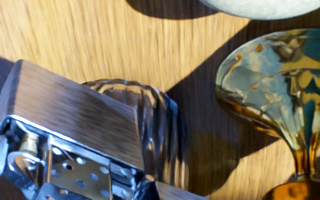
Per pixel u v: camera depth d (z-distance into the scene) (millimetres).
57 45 285
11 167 152
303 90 273
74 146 166
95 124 179
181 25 271
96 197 152
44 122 166
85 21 272
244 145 337
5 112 163
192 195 174
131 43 281
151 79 299
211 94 305
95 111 185
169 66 291
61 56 291
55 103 177
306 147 272
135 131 188
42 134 163
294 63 270
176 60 288
